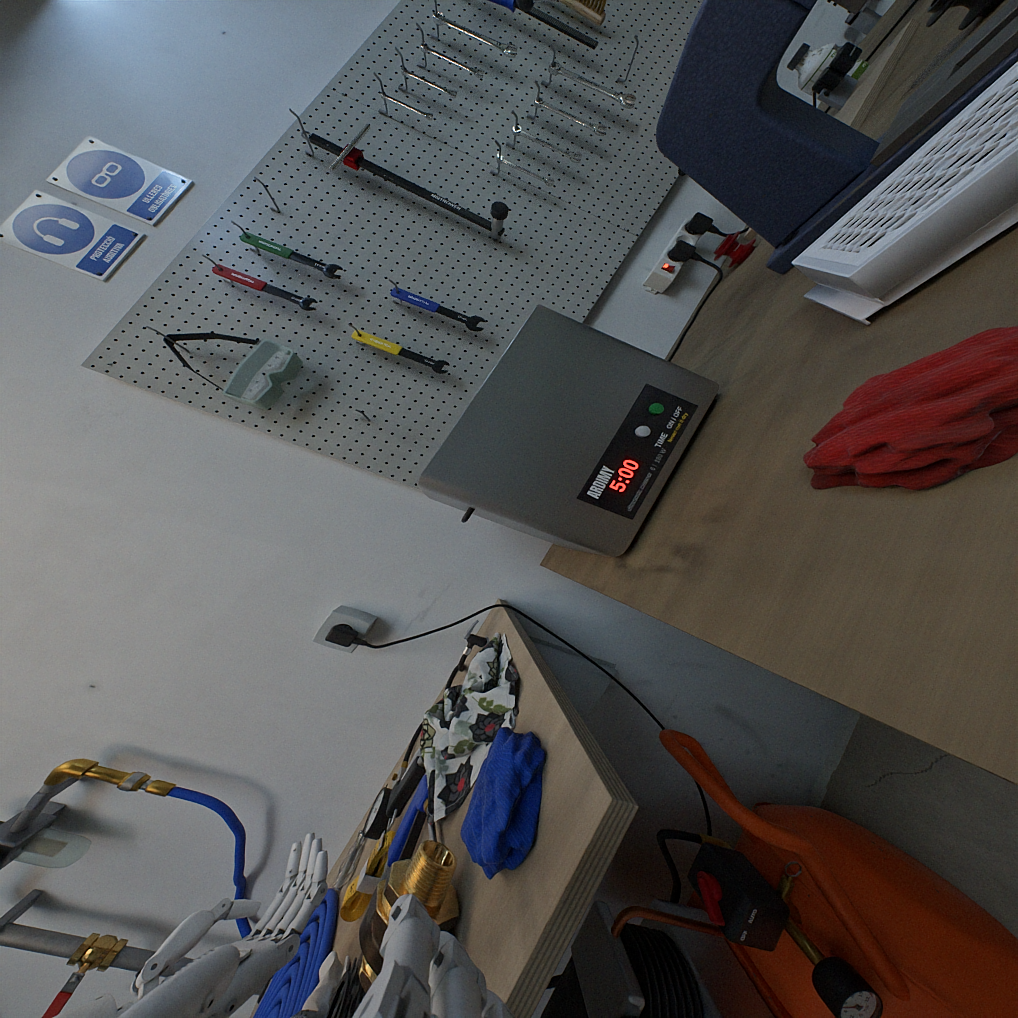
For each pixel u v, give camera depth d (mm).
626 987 330
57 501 545
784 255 397
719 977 369
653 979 347
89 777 486
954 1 340
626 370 353
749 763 677
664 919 380
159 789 495
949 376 141
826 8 822
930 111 266
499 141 660
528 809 204
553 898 161
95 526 550
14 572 532
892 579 144
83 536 547
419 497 622
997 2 338
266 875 552
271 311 584
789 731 692
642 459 347
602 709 643
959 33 378
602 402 348
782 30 265
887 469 153
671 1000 341
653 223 722
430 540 620
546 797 205
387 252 617
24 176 567
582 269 667
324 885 305
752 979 381
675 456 355
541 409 338
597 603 655
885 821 586
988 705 105
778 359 321
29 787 517
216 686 559
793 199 363
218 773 552
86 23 595
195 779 547
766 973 382
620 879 629
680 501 329
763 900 363
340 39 654
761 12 261
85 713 533
